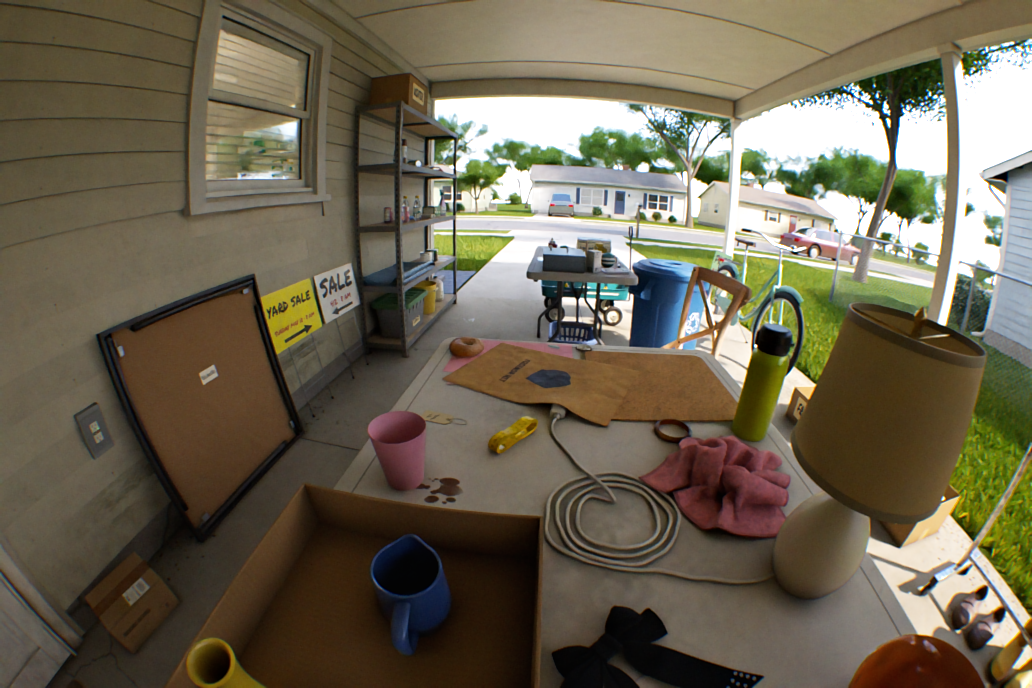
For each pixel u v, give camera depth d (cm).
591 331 276.0
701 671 22.4
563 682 22.4
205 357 116.8
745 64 224.8
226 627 19.5
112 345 73.1
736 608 28.8
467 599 32.0
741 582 31.6
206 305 119.4
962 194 87.3
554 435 61.6
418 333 293.6
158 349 93.9
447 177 370.1
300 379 180.4
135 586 55.3
